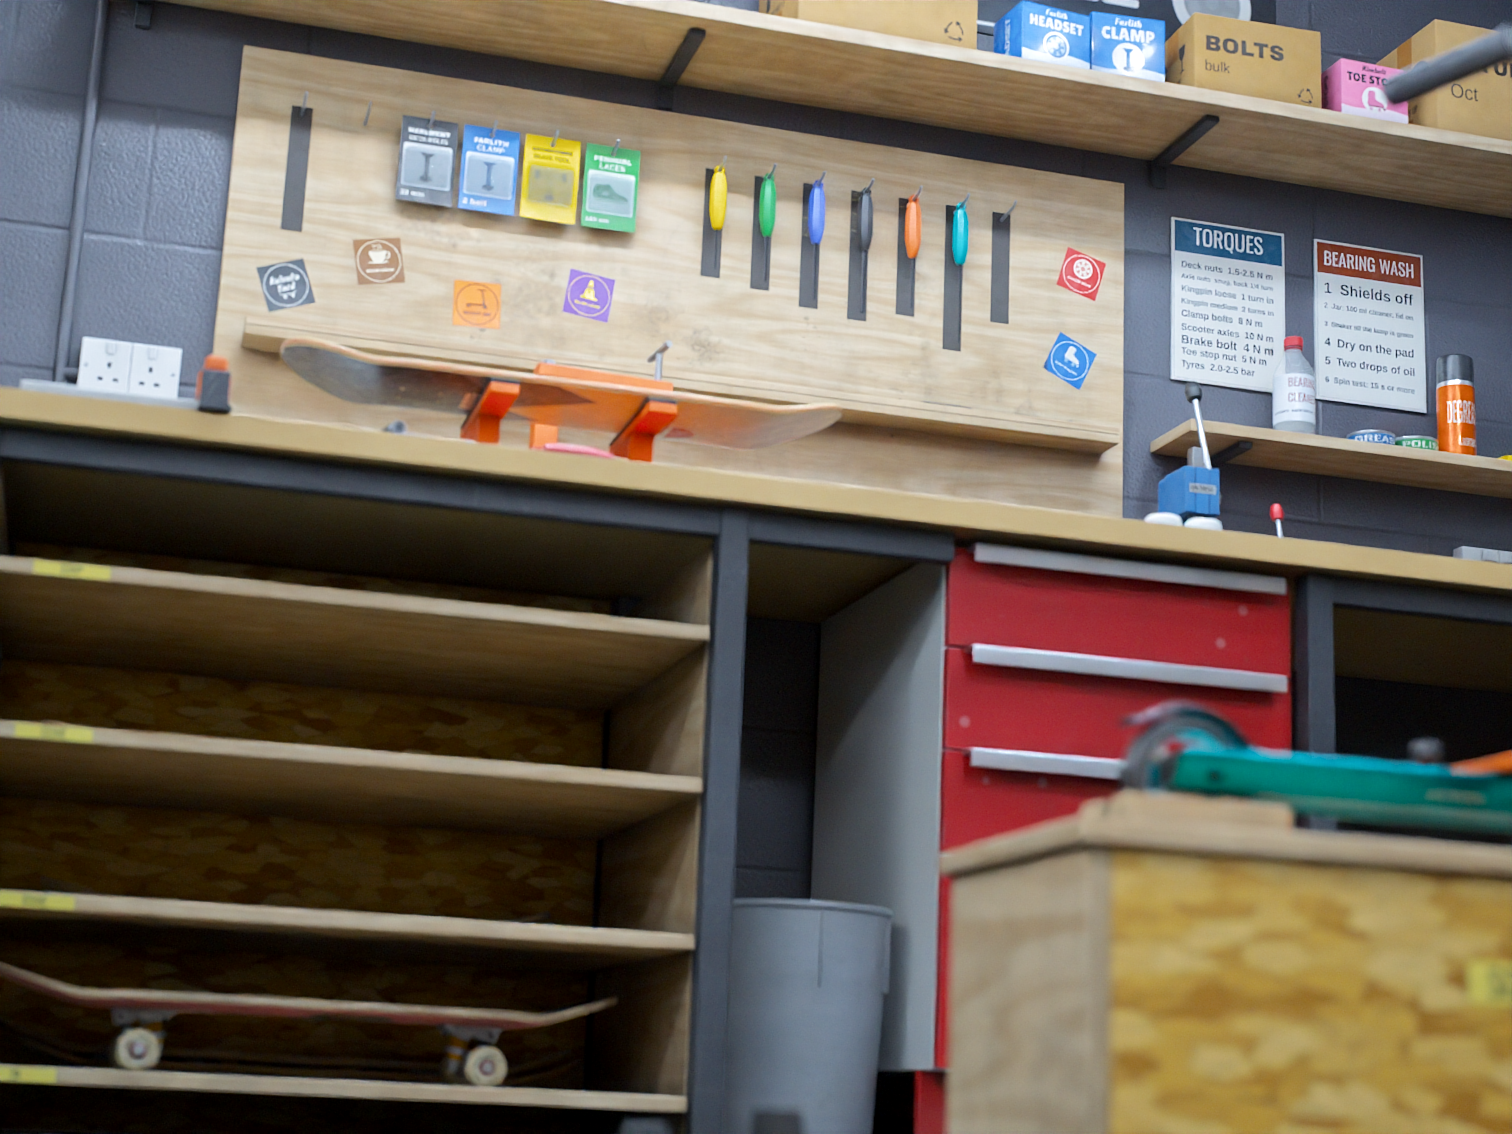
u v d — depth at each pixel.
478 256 3.770
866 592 3.586
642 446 3.333
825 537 3.143
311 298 3.678
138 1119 3.349
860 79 3.904
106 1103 3.342
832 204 3.963
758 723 3.760
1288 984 1.729
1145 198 4.165
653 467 3.059
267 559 3.541
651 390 3.263
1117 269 4.089
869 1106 3.134
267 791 3.203
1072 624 3.254
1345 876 1.761
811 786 3.763
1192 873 1.727
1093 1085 1.671
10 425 2.879
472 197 3.763
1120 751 3.234
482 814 3.351
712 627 3.086
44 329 3.580
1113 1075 1.676
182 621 3.101
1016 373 3.991
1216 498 3.685
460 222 3.773
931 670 3.245
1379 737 4.065
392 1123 3.444
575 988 3.560
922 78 3.890
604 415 3.329
